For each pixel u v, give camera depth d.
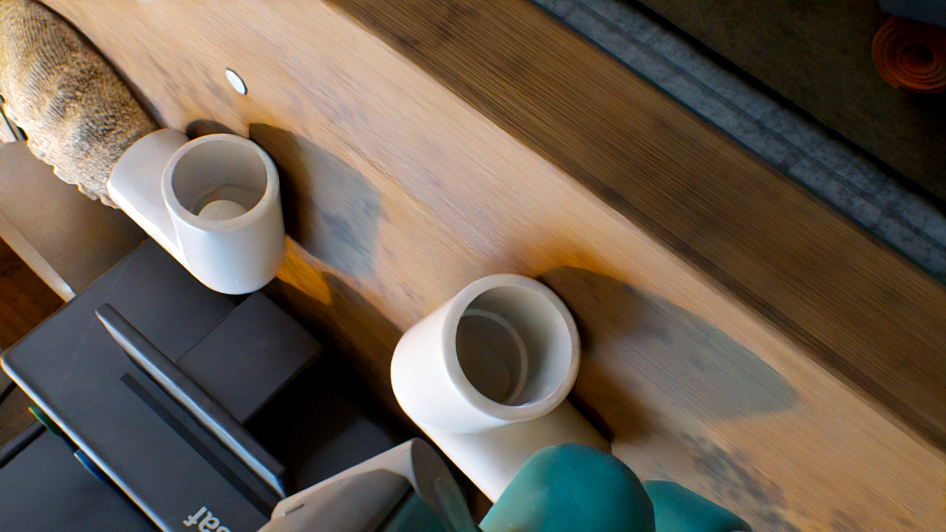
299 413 0.368
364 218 0.251
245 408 0.337
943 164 0.969
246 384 0.342
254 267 0.282
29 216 0.412
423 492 0.094
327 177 0.249
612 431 0.235
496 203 0.193
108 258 0.439
